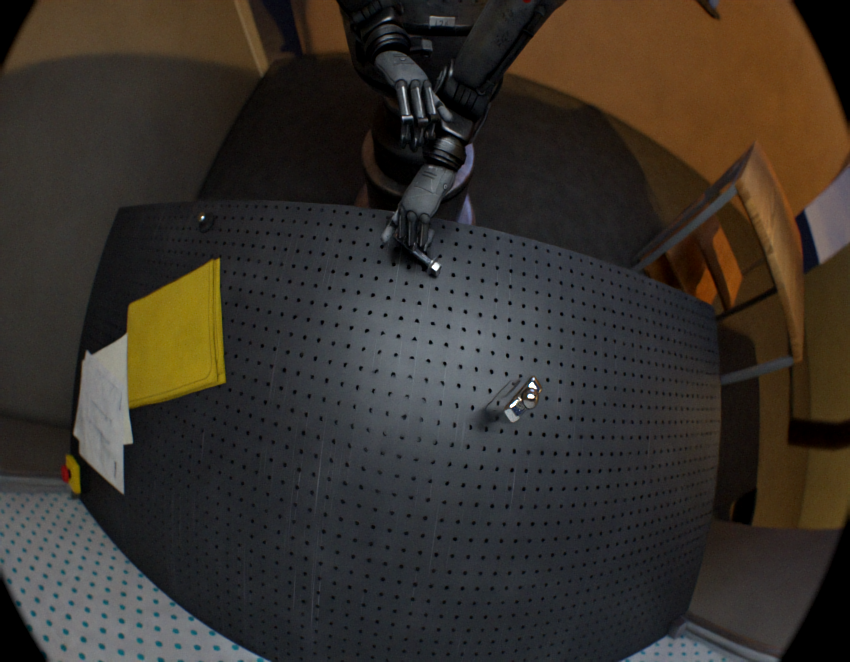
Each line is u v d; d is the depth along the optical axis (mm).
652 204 1478
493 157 1474
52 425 434
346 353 422
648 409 405
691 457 377
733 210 1620
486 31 221
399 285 448
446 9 329
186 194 1293
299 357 418
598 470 382
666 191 1530
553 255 469
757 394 1147
